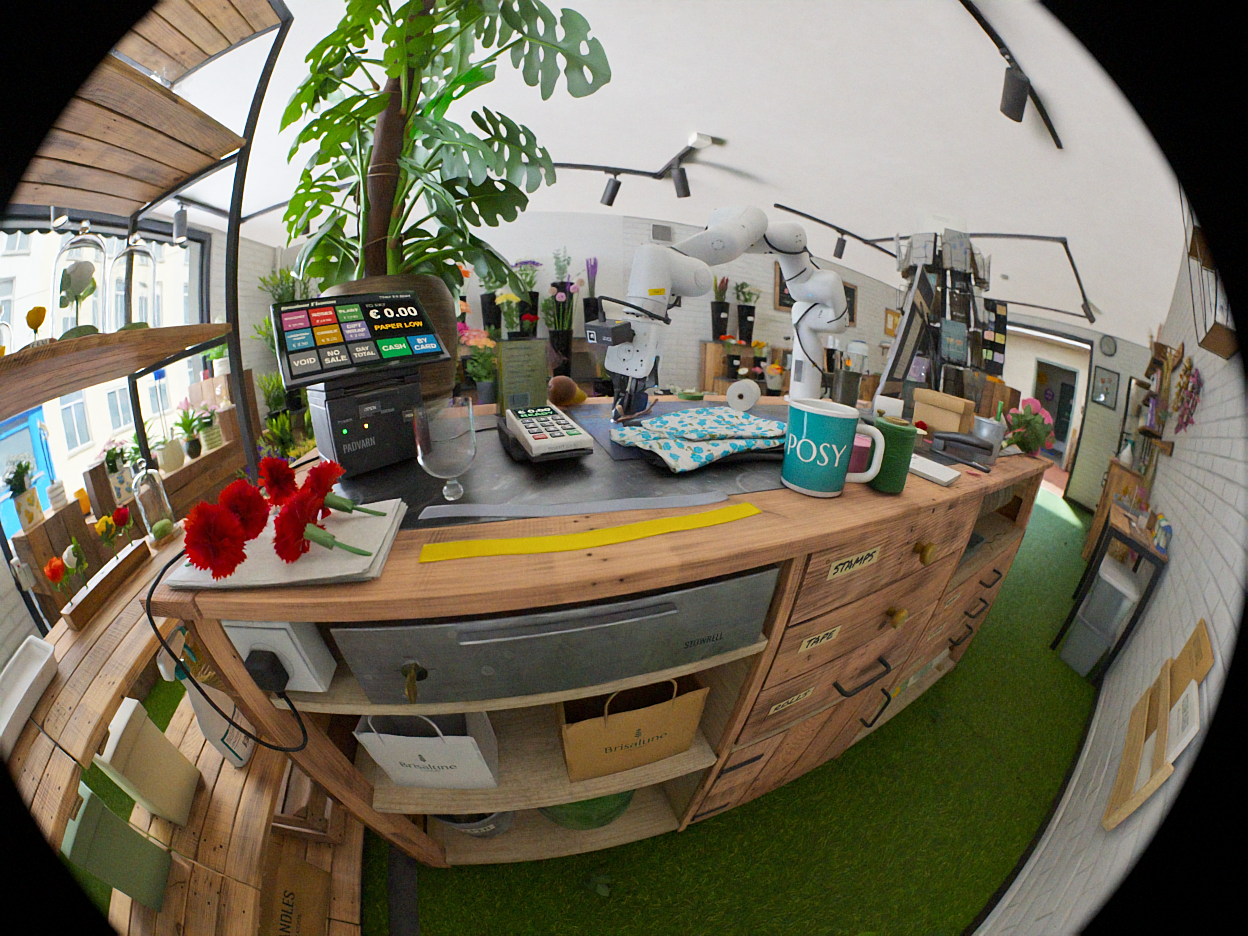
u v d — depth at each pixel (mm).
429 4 287
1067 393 4715
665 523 315
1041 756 405
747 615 343
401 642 260
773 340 3898
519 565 260
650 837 661
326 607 209
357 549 243
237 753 332
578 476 424
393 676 271
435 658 273
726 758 505
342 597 212
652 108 1222
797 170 1638
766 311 3740
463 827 504
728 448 447
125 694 129
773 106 1024
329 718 412
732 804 651
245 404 473
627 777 468
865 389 4098
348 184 1568
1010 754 502
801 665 423
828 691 497
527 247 2970
